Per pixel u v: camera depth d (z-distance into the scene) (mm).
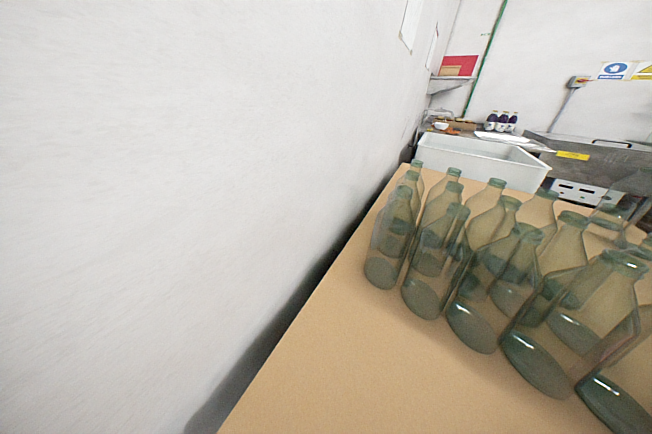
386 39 445
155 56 115
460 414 225
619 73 1557
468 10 1984
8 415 105
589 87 1659
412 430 212
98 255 118
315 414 218
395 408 226
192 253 173
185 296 179
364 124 481
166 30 116
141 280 143
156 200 137
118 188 117
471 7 1966
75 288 114
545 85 1800
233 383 295
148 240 140
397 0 435
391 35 467
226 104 161
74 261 110
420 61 936
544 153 1249
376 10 356
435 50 1346
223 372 264
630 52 1509
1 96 79
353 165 498
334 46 272
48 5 82
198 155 153
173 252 158
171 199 145
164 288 160
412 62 776
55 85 89
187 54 128
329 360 263
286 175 261
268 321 336
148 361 166
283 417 215
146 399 174
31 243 95
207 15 132
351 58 326
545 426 221
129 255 132
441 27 1270
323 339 285
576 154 1385
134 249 134
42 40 83
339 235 571
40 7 80
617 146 1307
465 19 2013
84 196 106
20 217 91
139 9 104
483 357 277
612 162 1302
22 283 96
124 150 115
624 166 1278
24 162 87
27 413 111
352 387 240
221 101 157
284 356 264
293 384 239
